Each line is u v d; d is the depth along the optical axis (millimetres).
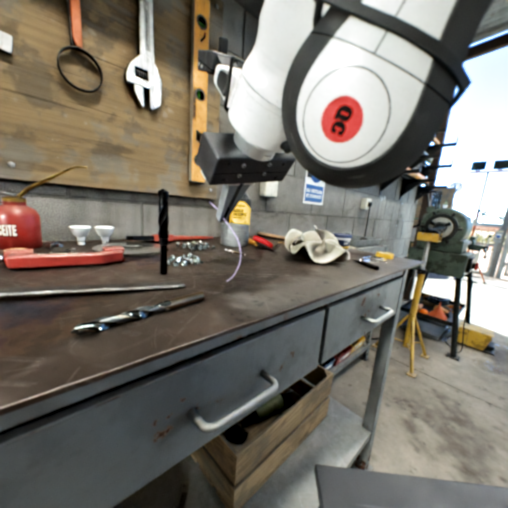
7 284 345
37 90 601
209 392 309
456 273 1796
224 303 336
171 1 759
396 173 159
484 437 1182
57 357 199
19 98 584
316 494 713
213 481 702
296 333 421
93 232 755
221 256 650
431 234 1576
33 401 159
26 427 192
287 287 428
